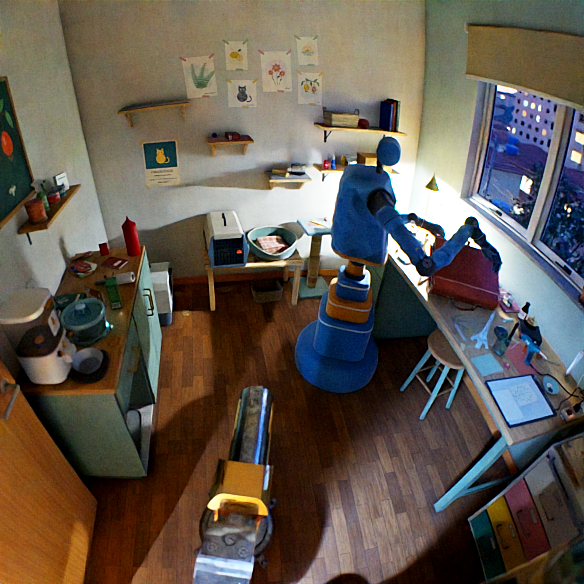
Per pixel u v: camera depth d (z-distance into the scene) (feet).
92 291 5.378
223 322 8.938
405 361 7.186
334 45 5.744
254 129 7.358
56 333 4.110
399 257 5.941
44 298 3.878
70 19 5.583
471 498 4.562
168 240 9.482
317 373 6.845
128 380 4.892
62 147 6.295
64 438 5.094
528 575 1.225
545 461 2.592
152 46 6.109
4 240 4.355
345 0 4.934
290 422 6.536
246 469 4.421
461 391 6.274
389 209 4.093
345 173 4.855
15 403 3.571
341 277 5.990
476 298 4.484
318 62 6.084
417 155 7.194
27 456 3.678
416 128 6.751
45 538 3.741
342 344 6.485
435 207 6.954
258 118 7.168
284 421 6.574
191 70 6.480
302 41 5.793
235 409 6.944
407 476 5.233
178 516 5.443
